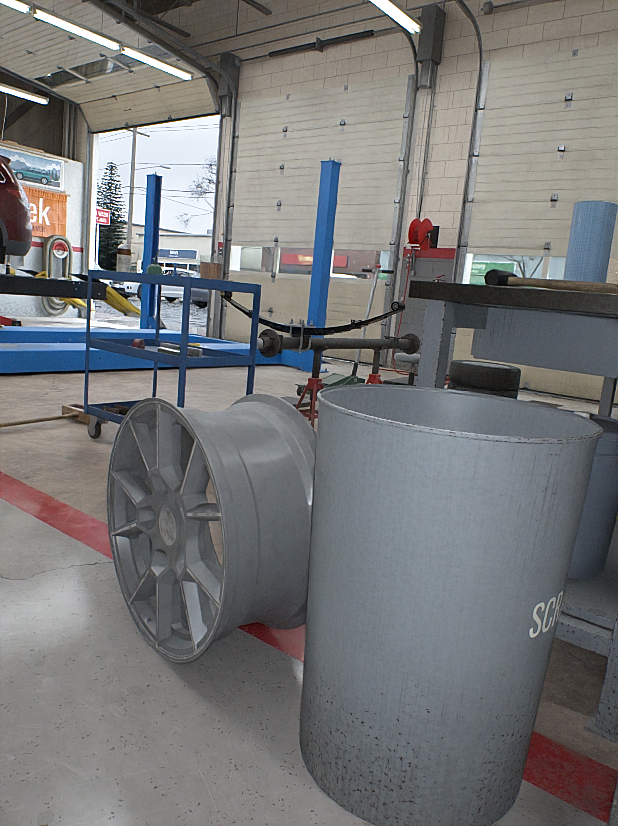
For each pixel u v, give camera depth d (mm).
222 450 1250
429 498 865
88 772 1040
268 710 1245
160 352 3024
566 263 1709
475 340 1692
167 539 1380
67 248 11968
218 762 1093
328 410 983
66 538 1972
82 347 5551
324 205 6819
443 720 927
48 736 1113
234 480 1222
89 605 1581
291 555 1299
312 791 1047
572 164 6687
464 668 909
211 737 1153
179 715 1205
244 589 1224
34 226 11604
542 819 1029
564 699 1371
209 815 978
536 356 1580
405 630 911
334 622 991
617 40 6366
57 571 1746
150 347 3358
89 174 12257
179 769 1067
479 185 7346
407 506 879
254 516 1226
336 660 994
